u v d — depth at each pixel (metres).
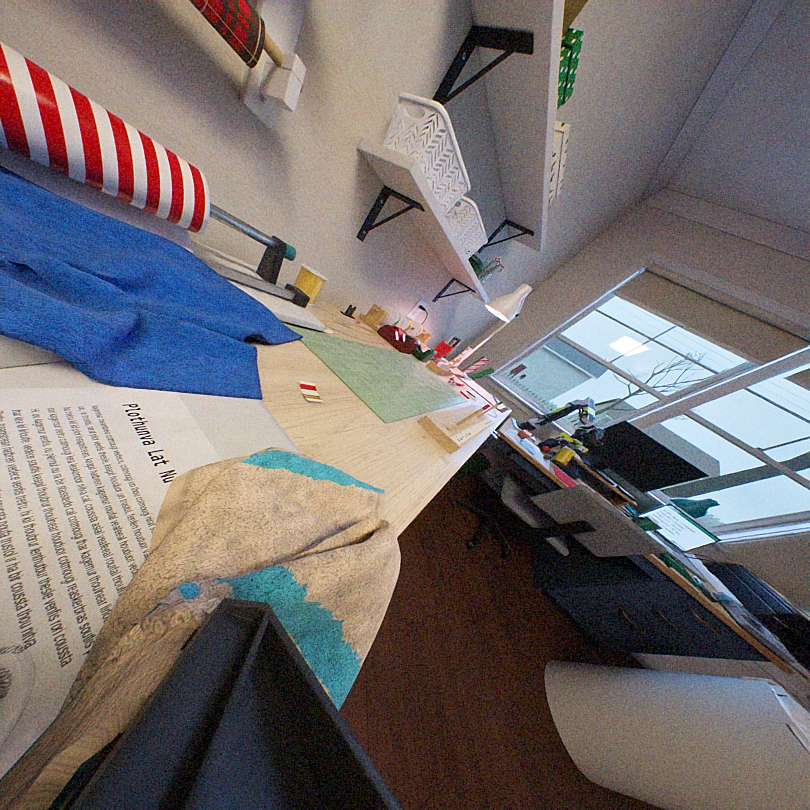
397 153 0.391
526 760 0.688
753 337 1.097
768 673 0.985
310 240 0.535
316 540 0.123
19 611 0.072
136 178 0.246
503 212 0.778
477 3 0.349
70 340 0.123
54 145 0.209
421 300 0.969
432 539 1.163
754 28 0.634
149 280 0.229
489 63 0.410
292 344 0.333
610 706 0.751
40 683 0.066
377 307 0.736
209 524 0.093
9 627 0.070
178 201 0.276
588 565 1.219
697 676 0.723
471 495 1.669
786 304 1.047
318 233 0.530
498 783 0.618
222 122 0.332
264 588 0.074
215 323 0.224
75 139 0.211
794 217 0.943
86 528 0.093
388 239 0.639
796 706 0.589
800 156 0.795
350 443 0.229
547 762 0.712
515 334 1.677
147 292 0.229
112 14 0.240
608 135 0.725
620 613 1.060
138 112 0.293
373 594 0.104
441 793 0.553
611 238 1.315
